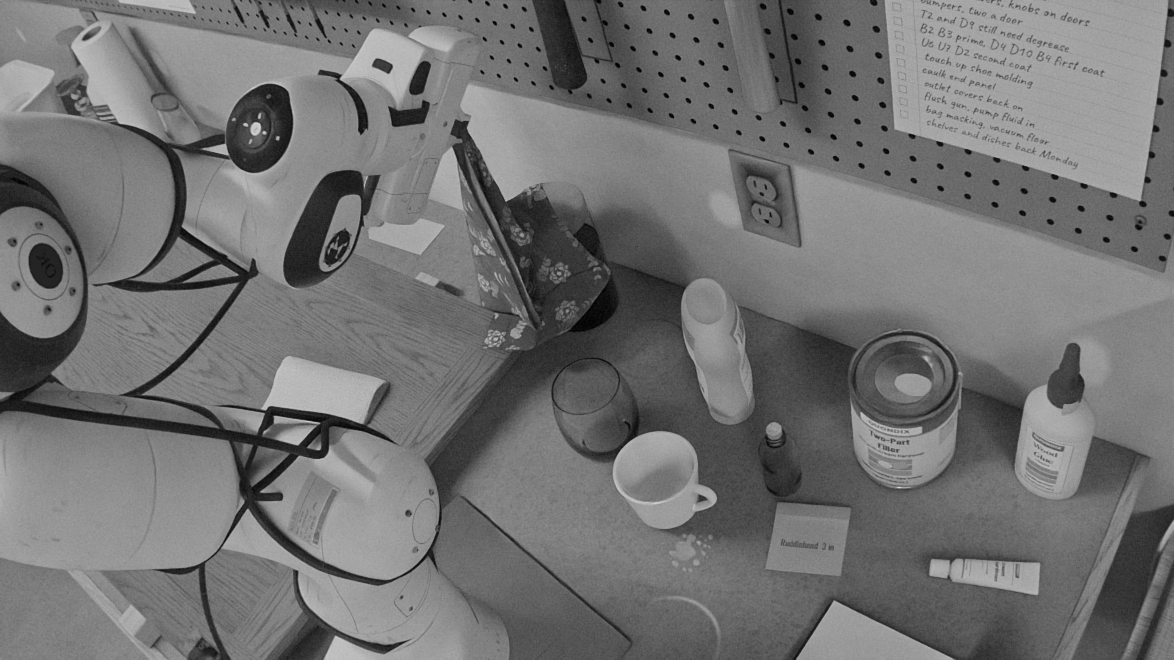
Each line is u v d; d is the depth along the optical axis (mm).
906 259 964
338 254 832
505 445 1157
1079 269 826
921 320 1019
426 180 989
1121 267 792
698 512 1041
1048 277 858
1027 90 694
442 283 1355
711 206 1091
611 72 977
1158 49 593
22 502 465
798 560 976
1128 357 863
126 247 594
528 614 999
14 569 2408
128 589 1076
